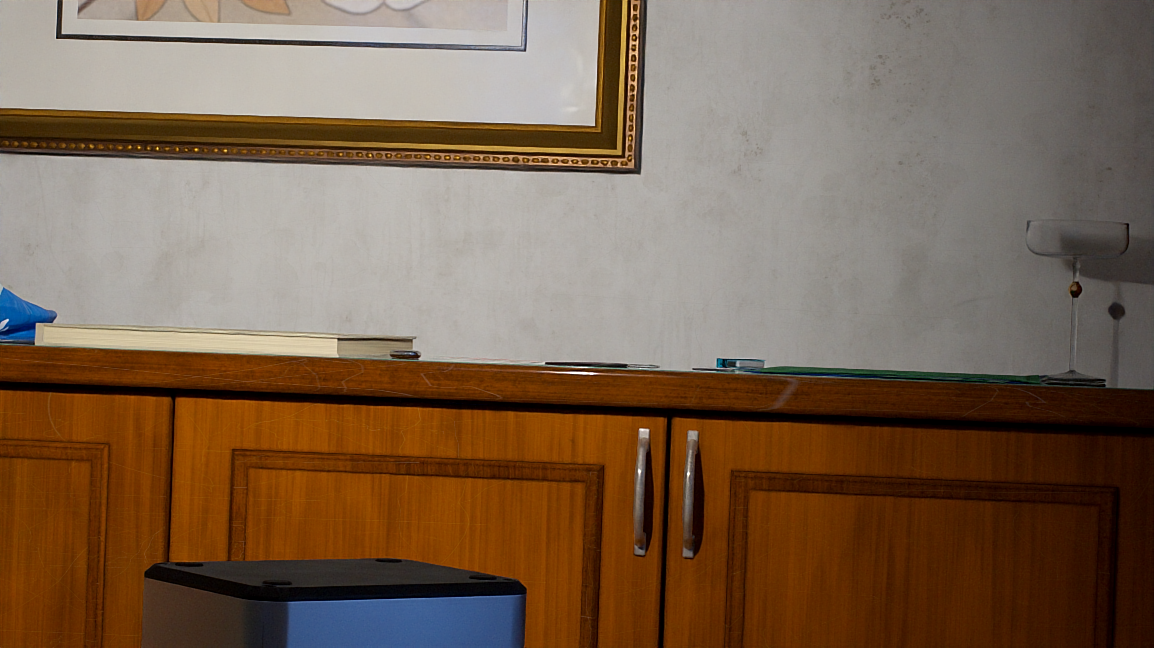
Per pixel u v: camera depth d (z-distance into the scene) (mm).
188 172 3143
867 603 2701
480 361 3106
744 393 2691
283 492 2764
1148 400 2649
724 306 3077
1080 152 3036
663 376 2699
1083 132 3036
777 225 3071
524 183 3102
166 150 3106
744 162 3076
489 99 3082
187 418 2774
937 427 2694
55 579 2788
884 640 2699
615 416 2728
